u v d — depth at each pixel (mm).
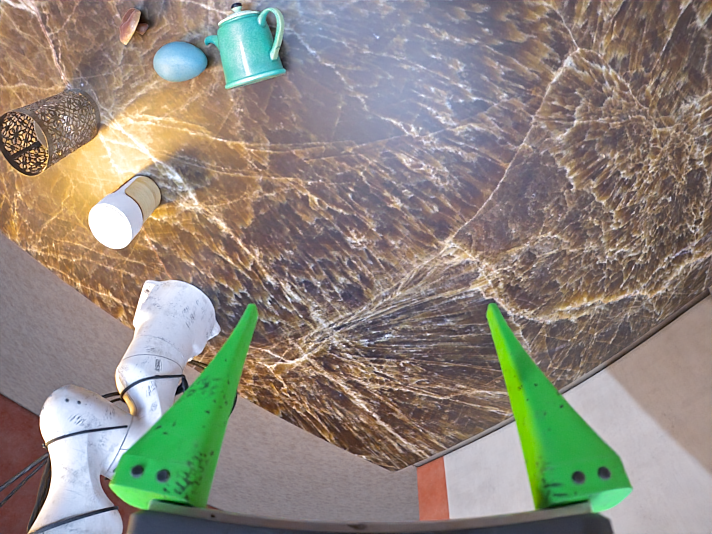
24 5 451
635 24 439
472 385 904
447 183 616
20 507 2324
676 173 566
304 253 705
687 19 429
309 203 648
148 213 605
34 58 495
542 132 555
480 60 501
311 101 550
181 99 548
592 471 100
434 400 941
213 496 3338
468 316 777
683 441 1451
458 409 962
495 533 87
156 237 696
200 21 479
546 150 572
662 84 483
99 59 503
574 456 106
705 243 644
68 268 750
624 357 1989
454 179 612
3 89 522
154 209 635
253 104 554
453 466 2504
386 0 461
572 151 568
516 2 446
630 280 709
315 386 923
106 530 397
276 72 468
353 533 91
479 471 2320
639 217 625
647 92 494
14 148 471
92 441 456
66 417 452
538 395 129
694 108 497
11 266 1801
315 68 522
